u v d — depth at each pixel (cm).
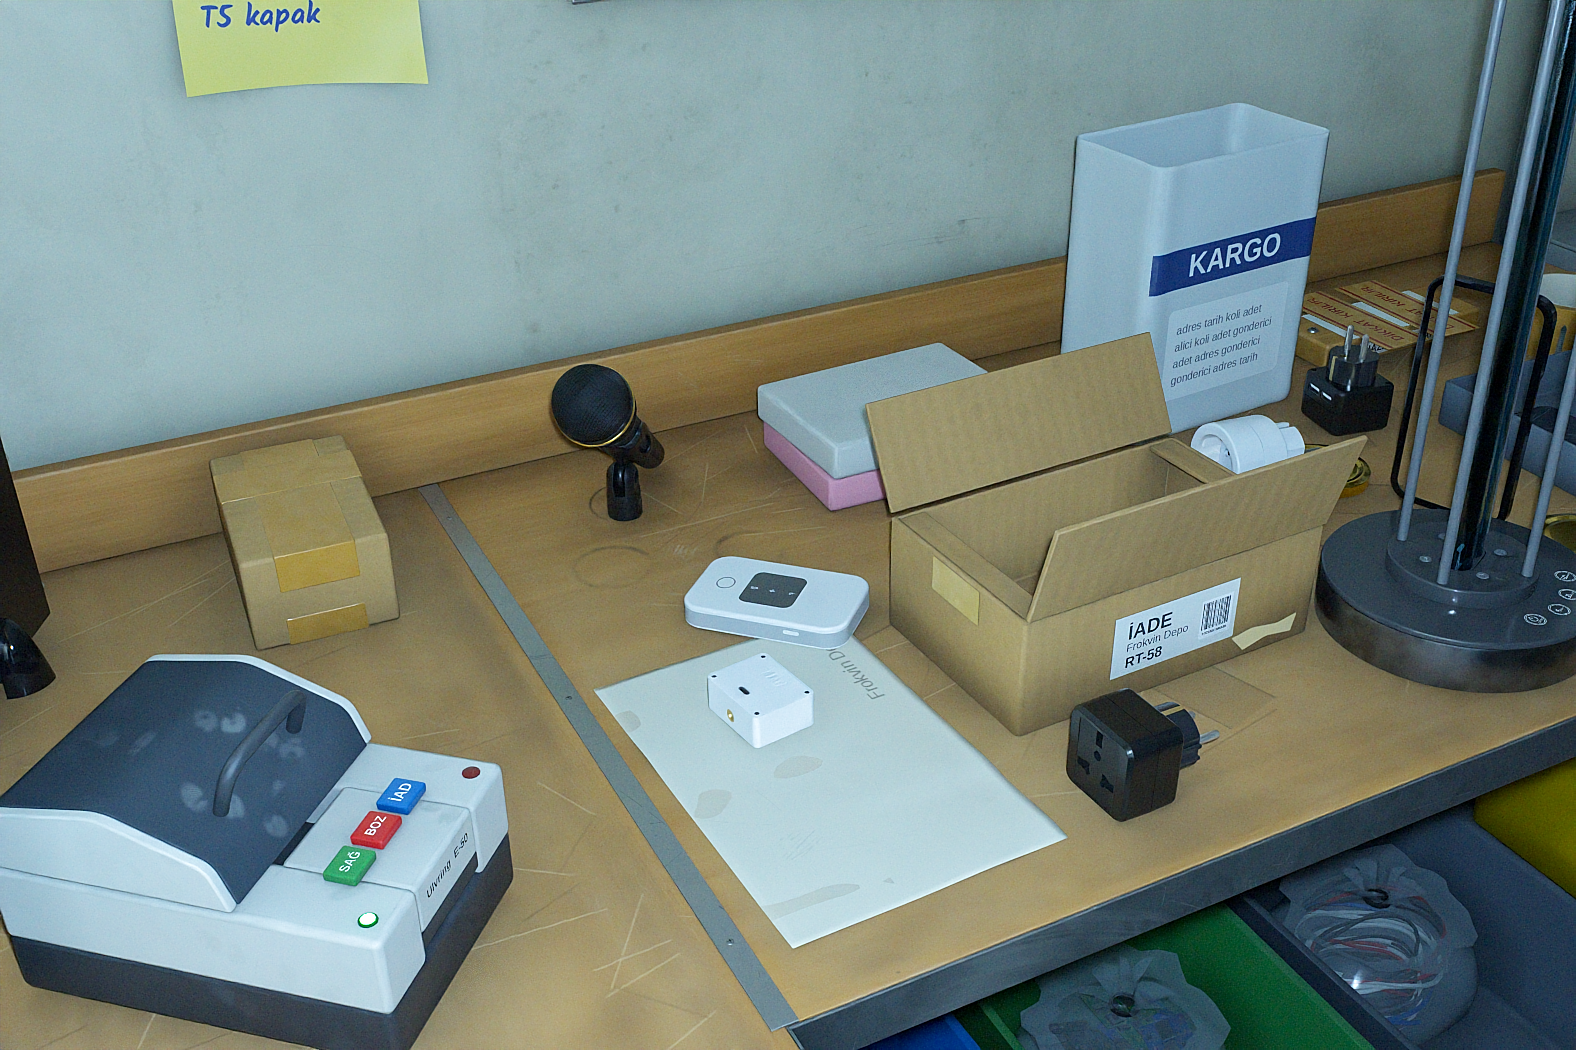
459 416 114.9
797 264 125.4
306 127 104.1
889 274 129.7
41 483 103.7
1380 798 85.3
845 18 117.9
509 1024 72.2
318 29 101.5
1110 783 82.9
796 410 113.8
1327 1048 145.8
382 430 112.7
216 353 107.9
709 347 121.8
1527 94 153.7
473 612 101.6
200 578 105.7
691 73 114.4
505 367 118.0
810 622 97.0
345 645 98.7
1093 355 102.4
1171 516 85.4
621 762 88.3
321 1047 70.1
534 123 110.8
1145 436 103.9
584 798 85.8
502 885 77.8
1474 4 145.4
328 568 97.4
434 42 105.3
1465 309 136.3
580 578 105.0
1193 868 80.5
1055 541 81.6
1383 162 149.1
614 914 78.2
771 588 100.6
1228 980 157.5
